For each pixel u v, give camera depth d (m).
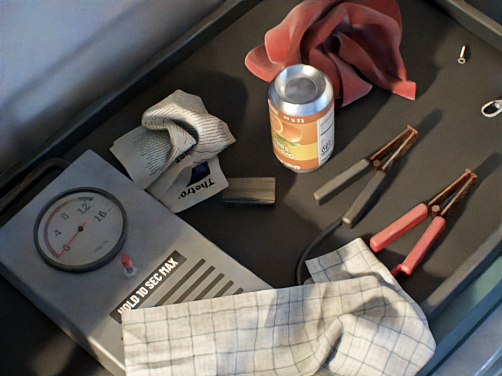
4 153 1.155
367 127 1.137
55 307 0.974
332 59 1.134
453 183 1.063
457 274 1.005
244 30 1.224
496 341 1.080
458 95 1.152
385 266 1.044
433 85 1.162
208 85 1.183
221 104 1.167
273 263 1.055
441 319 1.013
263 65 1.162
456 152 1.112
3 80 1.081
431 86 1.162
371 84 1.148
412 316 0.970
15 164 1.111
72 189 1.030
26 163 1.111
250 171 1.116
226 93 1.175
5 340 1.027
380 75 1.156
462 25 1.207
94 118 1.147
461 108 1.143
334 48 1.179
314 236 1.068
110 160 1.137
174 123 1.138
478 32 1.192
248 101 1.167
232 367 0.946
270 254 1.061
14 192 1.072
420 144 1.120
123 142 1.137
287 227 1.076
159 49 1.252
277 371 0.966
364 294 1.010
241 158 1.126
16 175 1.106
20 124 1.146
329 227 1.059
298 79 1.043
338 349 0.974
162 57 1.176
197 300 0.968
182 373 0.927
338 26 1.172
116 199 1.020
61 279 0.990
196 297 0.970
